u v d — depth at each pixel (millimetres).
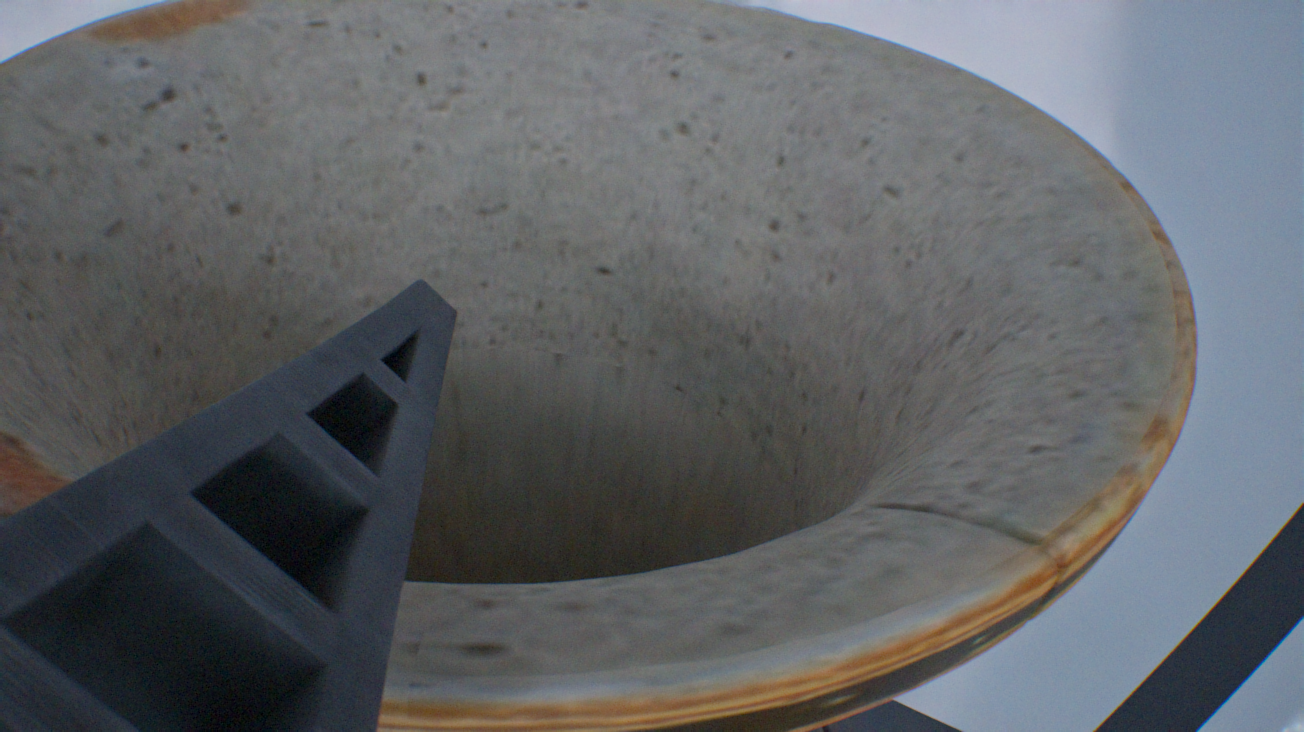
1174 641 278
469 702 58
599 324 187
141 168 143
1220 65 211
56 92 137
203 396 154
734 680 61
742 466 176
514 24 179
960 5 200
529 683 60
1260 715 299
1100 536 75
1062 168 134
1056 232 125
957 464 91
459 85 174
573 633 67
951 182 144
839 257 154
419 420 61
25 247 119
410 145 173
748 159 168
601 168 177
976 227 135
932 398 118
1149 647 277
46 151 130
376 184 172
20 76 134
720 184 170
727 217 170
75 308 124
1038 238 126
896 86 160
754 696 62
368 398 61
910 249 143
